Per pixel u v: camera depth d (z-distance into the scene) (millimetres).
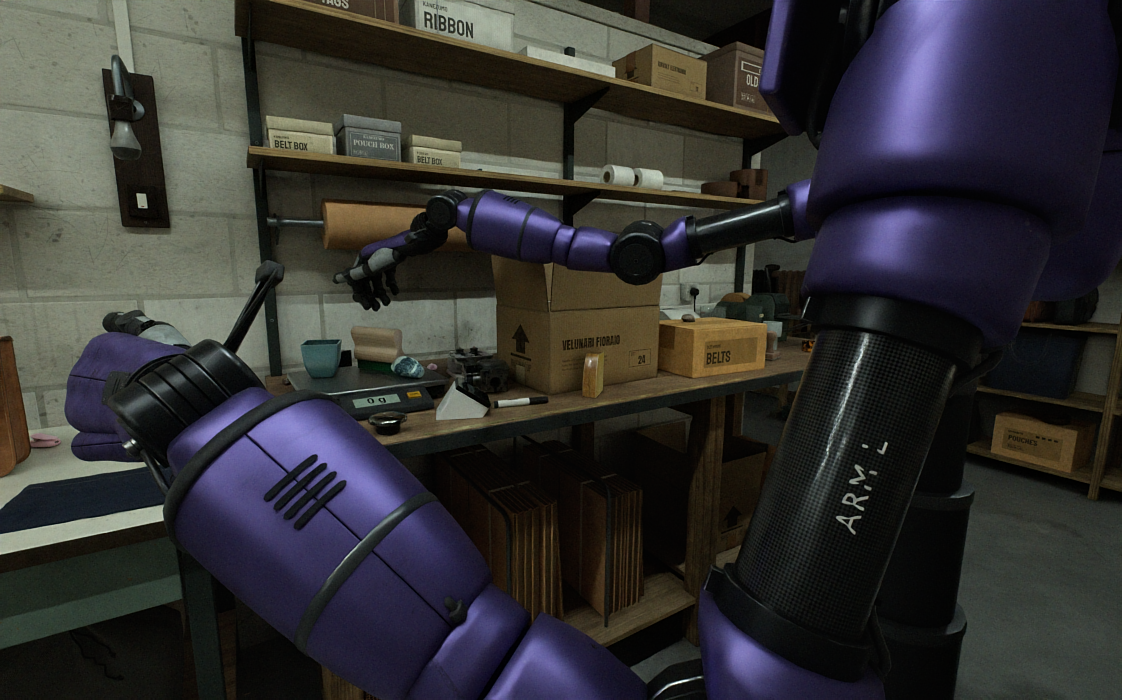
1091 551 2223
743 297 2400
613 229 2188
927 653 620
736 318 2401
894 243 262
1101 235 371
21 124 1216
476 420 1129
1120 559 2164
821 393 288
